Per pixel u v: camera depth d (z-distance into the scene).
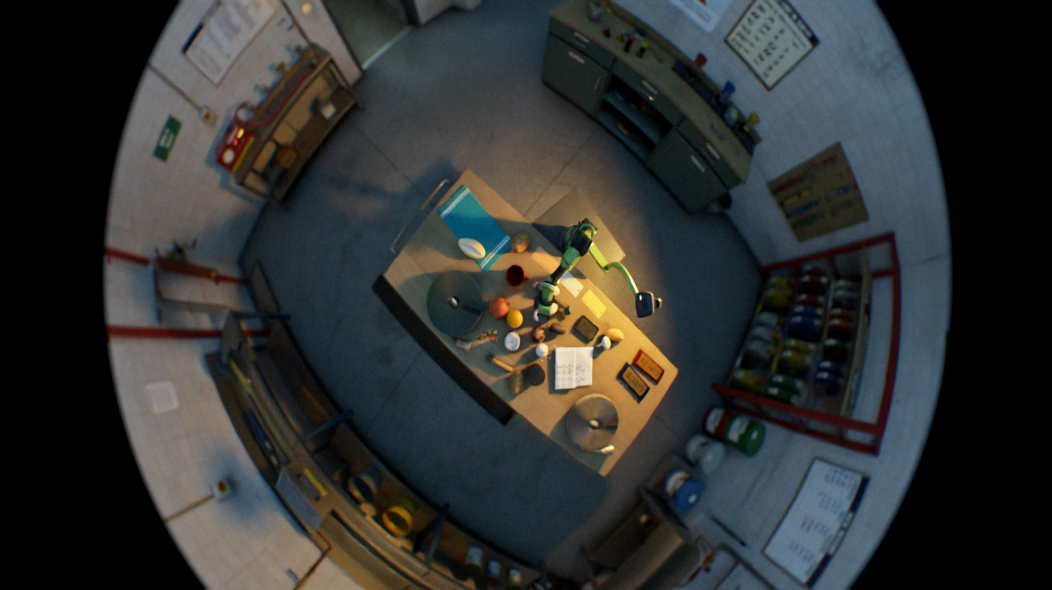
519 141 2.208
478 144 2.181
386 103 2.191
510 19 2.447
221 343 1.005
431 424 1.872
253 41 0.751
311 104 1.869
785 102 0.967
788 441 1.107
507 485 1.844
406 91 2.221
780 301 1.779
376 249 2.011
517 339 1.155
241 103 1.021
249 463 0.762
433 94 2.229
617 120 2.172
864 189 0.639
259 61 0.947
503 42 2.375
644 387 1.218
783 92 0.930
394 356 1.919
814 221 1.255
